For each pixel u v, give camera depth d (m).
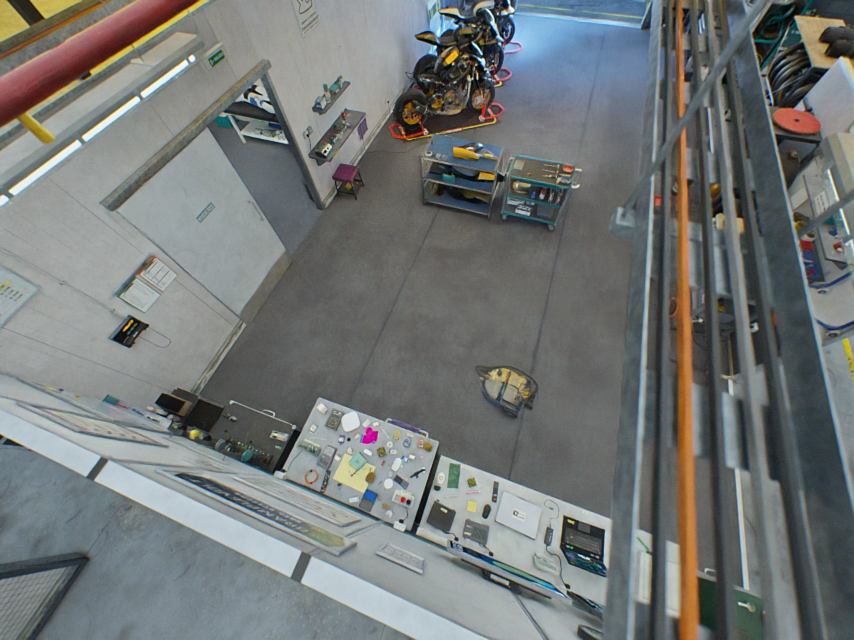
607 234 5.172
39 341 2.548
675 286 4.679
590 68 7.529
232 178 3.679
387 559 1.547
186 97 3.063
